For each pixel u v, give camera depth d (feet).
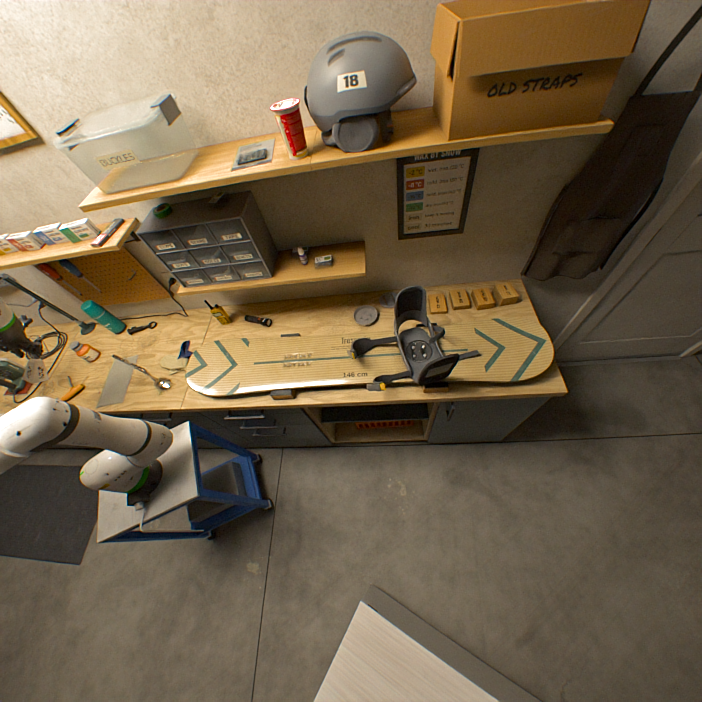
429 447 5.978
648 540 4.601
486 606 4.515
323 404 3.707
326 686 3.248
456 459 5.775
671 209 3.199
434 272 4.233
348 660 3.348
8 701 4.621
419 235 3.641
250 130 2.689
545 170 2.950
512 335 3.574
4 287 4.550
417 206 3.321
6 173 2.974
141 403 4.105
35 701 4.586
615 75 1.731
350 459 6.091
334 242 3.804
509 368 3.366
